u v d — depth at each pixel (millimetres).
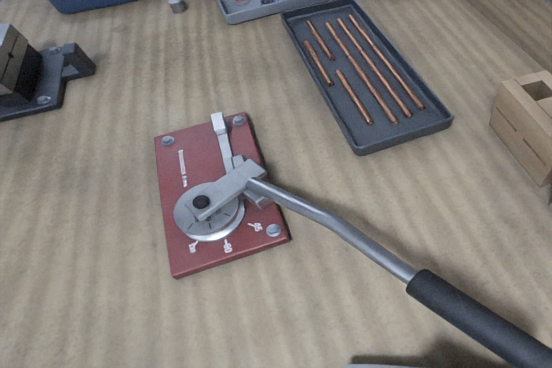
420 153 418
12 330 282
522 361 226
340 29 558
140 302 298
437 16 596
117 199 362
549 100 377
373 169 402
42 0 603
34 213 347
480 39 560
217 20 573
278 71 498
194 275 317
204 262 314
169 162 381
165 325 288
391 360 281
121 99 454
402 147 423
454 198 383
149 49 522
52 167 383
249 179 339
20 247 324
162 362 271
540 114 364
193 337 284
